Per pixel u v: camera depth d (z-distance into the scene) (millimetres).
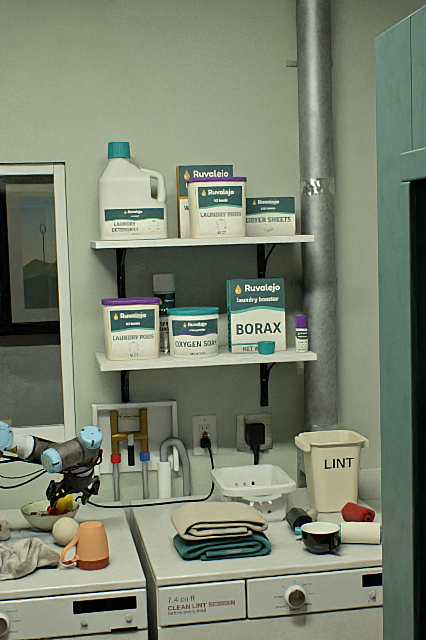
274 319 2942
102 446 3069
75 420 3097
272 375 3151
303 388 3172
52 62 2952
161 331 2988
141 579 2362
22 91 2944
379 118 1186
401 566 1172
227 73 3045
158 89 3013
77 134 2982
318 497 2858
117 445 3038
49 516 2702
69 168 2987
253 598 2409
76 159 2988
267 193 3098
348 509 2739
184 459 3082
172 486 3125
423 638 1128
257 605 2413
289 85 3082
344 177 3137
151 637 2551
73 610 2334
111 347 2822
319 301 3047
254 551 2497
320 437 2978
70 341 3051
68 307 3041
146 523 2812
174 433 3076
